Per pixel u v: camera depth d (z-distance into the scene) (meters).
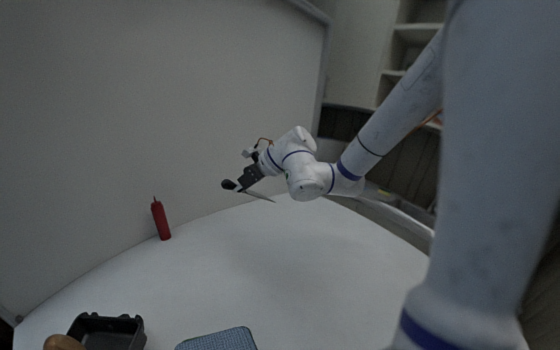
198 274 0.680
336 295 0.643
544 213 0.062
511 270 0.095
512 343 0.111
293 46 0.413
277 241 0.804
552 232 0.474
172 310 0.592
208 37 0.296
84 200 0.515
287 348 0.532
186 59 0.333
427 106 0.168
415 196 1.105
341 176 0.443
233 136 0.686
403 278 0.725
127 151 0.492
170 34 0.248
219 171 0.796
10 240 0.391
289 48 0.417
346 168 0.409
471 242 0.114
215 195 0.887
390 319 0.599
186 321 0.571
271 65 0.463
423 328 0.175
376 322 0.589
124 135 0.441
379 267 0.750
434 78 0.123
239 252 0.752
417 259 0.827
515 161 0.058
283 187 1.108
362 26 0.388
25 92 0.174
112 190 0.564
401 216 0.902
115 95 0.321
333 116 1.100
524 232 0.076
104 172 0.495
